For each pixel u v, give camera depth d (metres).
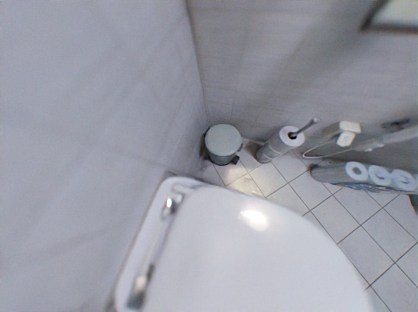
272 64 0.304
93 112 0.127
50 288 0.129
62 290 0.142
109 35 0.124
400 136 0.337
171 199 0.262
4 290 0.098
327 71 0.285
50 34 0.089
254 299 0.179
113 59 0.133
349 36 0.221
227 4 0.226
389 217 0.572
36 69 0.086
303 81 0.323
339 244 0.545
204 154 0.760
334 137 0.442
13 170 0.088
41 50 0.087
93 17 0.109
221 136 0.480
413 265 0.502
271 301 0.177
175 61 0.245
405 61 0.232
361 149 0.433
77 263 0.151
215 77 0.388
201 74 0.392
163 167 0.307
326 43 0.239
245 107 0.486
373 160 0.598
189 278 0.193
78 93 0.112
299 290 0.180
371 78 0.274
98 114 0.133
